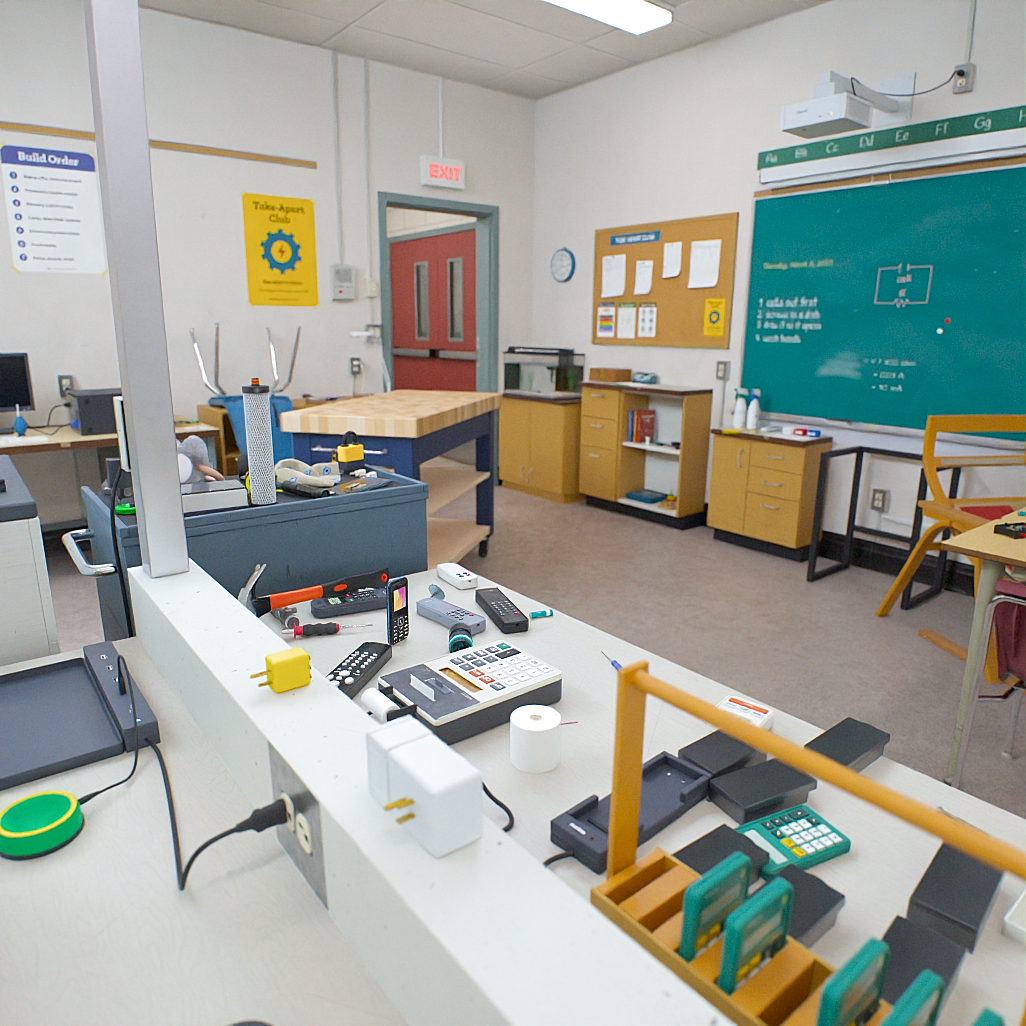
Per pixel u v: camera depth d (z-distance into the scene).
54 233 3.783
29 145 3.634
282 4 3.808
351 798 0.616
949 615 3.341
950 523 2.862
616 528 4.763
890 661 2.872
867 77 3.597
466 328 6.611
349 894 0.593
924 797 0.811
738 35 4.107
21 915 0.630
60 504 4.065
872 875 0.693
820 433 3.981
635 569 3.959
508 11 3.903
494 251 5.513
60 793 0.761
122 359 1.076
